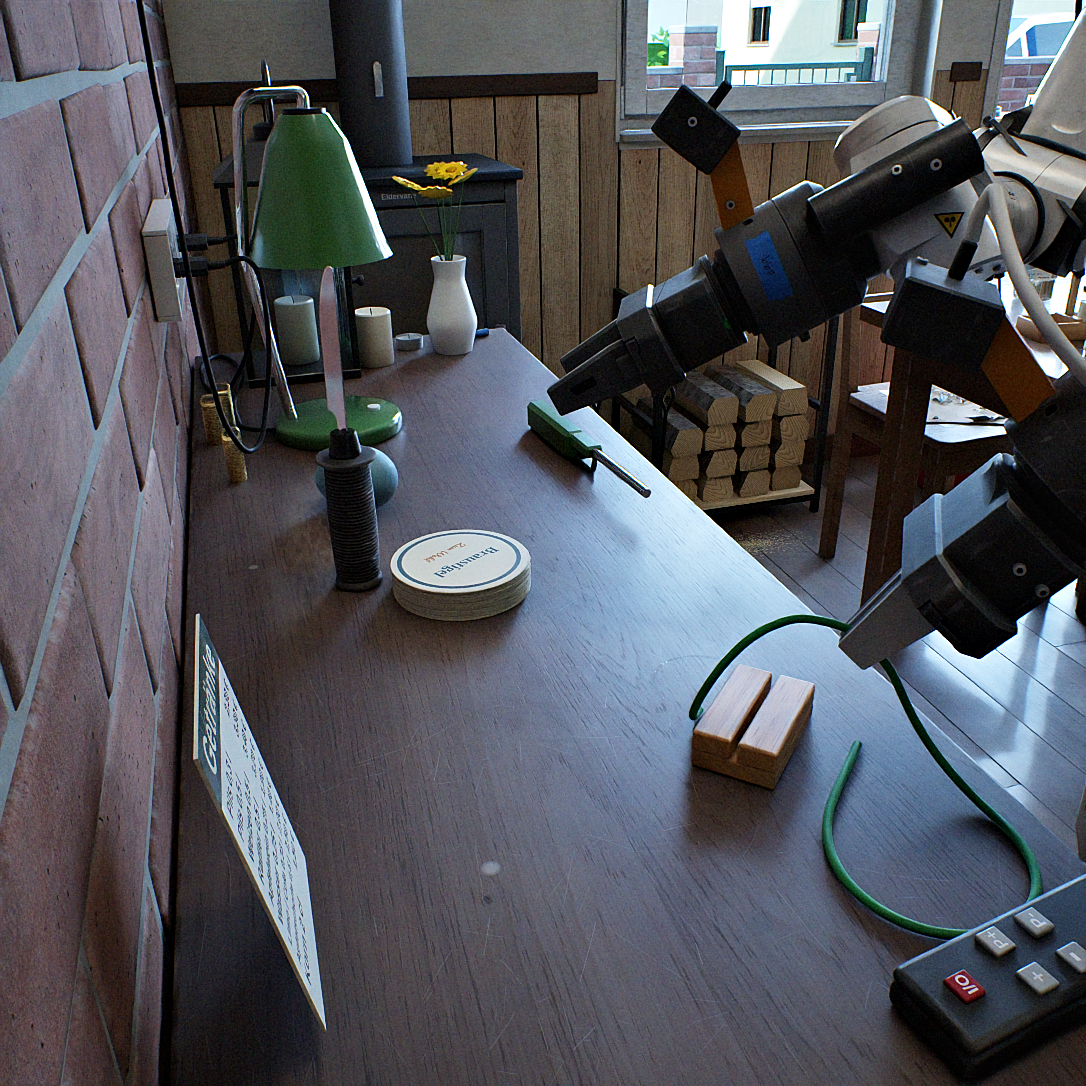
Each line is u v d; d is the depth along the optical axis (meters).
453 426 1.130
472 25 2.463
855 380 2.457
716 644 0.710
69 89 0.601
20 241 0.390
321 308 0.713
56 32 0.556
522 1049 0.426
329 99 2.433
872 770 0.584
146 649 0.570
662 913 0.491
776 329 0.655
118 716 0.453
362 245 0.999
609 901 0.498
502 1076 0.415
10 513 0.314
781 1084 0.409
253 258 1.003
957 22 2.818
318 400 1.162
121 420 0.606
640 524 0.890
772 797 0.565
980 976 0.429
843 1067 0.416
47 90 0.520
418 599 0.747
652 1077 0.413
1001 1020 0.410
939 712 2.056
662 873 0.515
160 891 0.490
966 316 0.455
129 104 0.998
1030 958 0.437
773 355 3.038
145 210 0.986
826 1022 0.435
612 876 0.513
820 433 2.830
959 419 2.254
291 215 0.972
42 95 0.502
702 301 0.645
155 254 0.897
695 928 0.482
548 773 0.587
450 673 0.683
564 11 2.511
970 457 2.207
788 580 2.570
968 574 0.486
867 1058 0.419
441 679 0.677
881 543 2.190
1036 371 0.473
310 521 0.908
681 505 0.925
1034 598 0.481
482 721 0.634
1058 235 0.798
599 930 0.482
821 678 0.670
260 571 0.822
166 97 1.791
